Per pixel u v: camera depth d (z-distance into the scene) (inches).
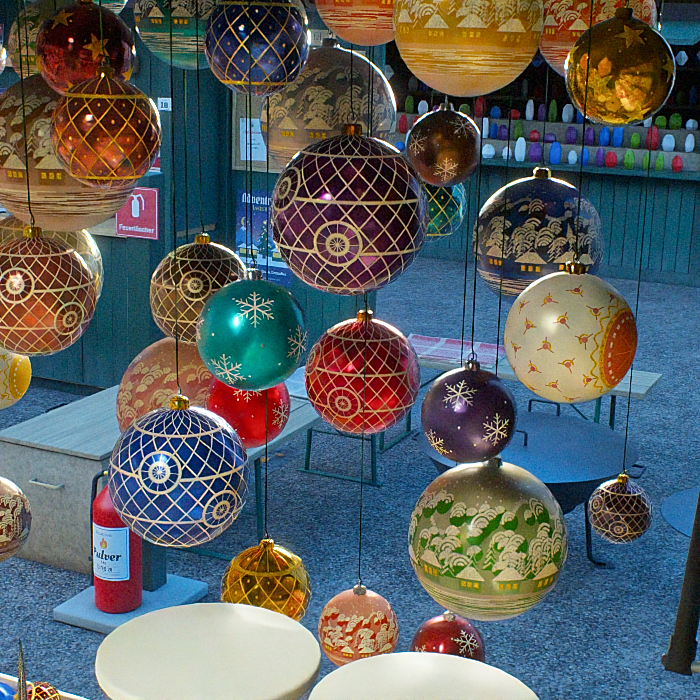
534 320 25.14
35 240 27.84
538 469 165.12
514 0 21.65
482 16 21.49
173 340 43.14
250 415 38.48
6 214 256.52
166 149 235.78
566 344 24.80
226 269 32.10
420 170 31.88
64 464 173.42
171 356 42.34
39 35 29.13
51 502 175.88
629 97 26.36
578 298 24.99
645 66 26.15
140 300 157.83
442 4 21.57
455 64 21.95
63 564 177.34
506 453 168.69
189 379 41.81
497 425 29.51
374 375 36.08
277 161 39.15
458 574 32.24
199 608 26.00
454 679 23.44
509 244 35.83
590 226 36.07
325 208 28.89
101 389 259.19
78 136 25.62
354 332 36.66
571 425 179.39
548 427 177.50
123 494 29.92
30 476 176.55
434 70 22.23
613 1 31.14
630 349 25.31
